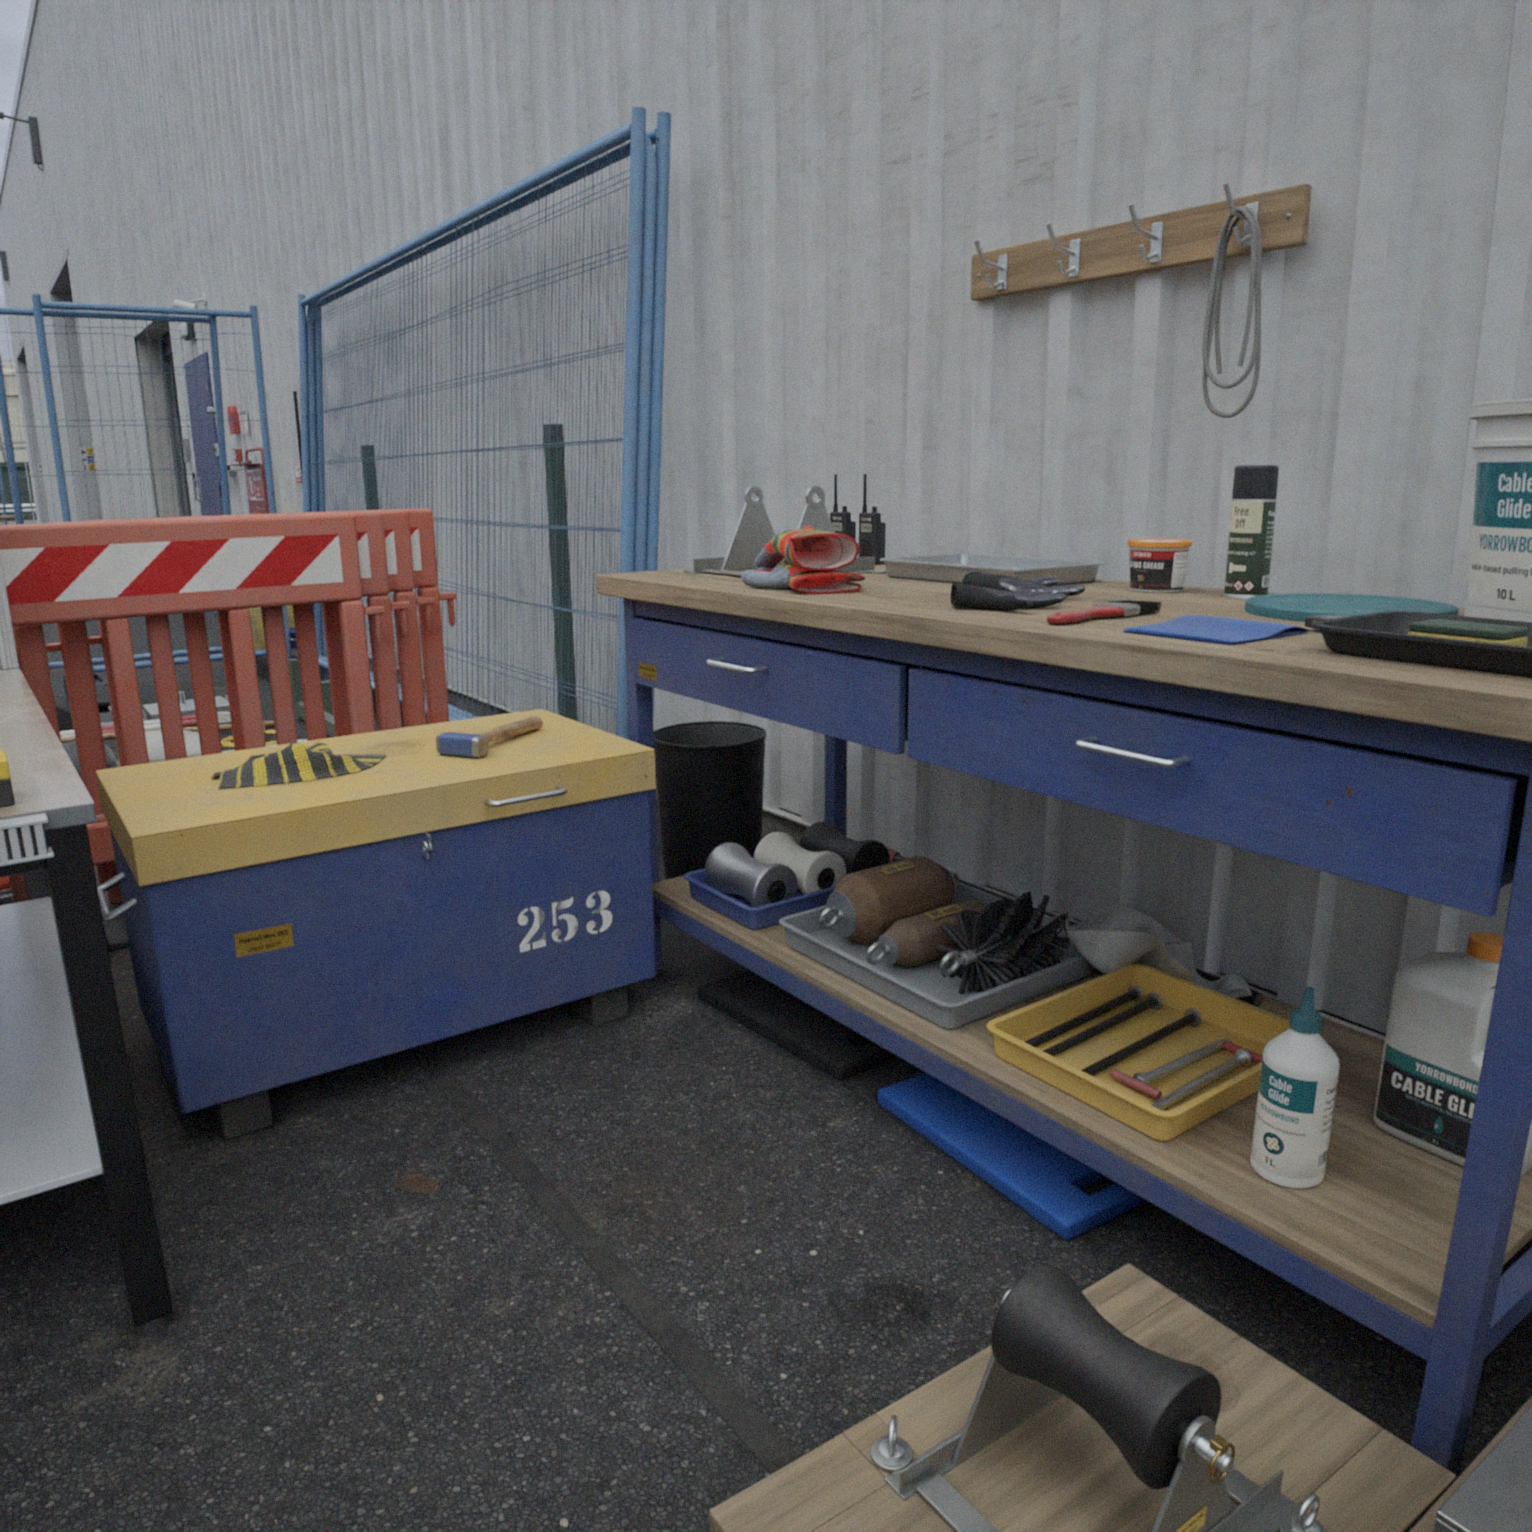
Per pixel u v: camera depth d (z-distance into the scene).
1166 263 1.944
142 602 2.616
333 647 3.113
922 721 1.636
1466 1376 1.129
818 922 2.165
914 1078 2.010
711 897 2.291
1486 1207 1.089
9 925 2.212
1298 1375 1.213
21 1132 1.492
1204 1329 1.285
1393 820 1.101
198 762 2.147
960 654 1.574
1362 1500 1.057
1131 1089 1.597
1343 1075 1.628
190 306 8.248
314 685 3.030
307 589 2.825
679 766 2.688
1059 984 1.921
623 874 2.225
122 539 2.566
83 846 1.296
